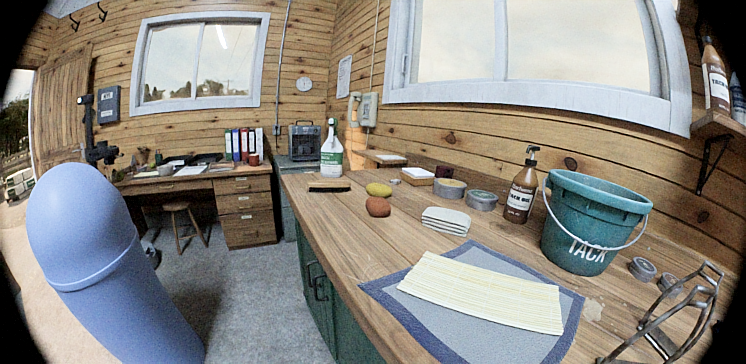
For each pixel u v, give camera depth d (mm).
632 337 69
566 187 289
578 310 195
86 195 252
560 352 138
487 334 193
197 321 798
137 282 386
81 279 180
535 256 354
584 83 426
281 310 1054
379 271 318
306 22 1701
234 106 1678
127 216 425
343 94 1720
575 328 165
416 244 403
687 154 144
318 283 641
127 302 315
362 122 1385
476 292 261
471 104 736
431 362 164
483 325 208
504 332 192
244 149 1621
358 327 400
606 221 225
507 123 624
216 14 1228
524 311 212
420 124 995
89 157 562
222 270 1276
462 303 241
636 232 275
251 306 1031
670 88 145
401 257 359
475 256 363
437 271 313
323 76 2013
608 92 312
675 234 173
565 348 141
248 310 996
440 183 686
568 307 207
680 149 161
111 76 871
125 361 225
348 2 1522
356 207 560
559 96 441
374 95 1246
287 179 755
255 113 1817
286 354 770
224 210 1374
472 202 603
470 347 178
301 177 793
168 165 1130
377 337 206
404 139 1118
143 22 838
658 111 197
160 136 1389
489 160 706
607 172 364
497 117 653
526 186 473
